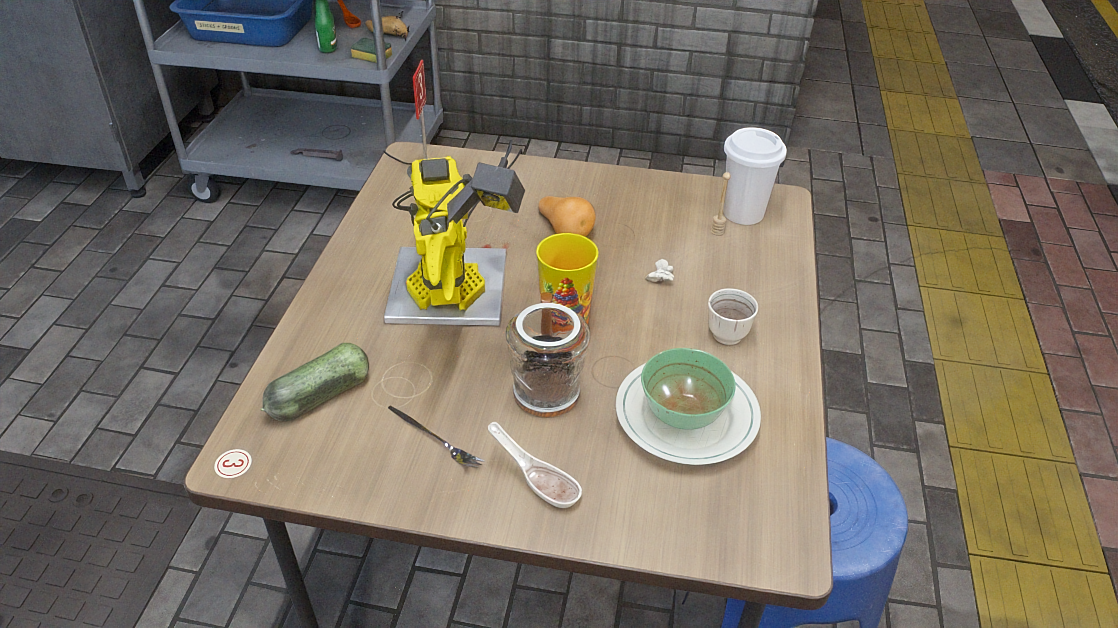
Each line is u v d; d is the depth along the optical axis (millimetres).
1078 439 2084
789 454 1078
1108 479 1997
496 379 1165
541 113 2989
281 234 2638
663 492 1033
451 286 1071
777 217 1448
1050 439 2081
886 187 2886
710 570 956
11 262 2524
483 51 2876
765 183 1373
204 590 1755
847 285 2501
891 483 1414
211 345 2282
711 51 2735
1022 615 1739
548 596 1763
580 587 1777
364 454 1068
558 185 1507
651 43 2755
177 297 2419
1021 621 1729
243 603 1736
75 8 2302
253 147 2717
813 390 1159
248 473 1043
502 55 2878
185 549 1824
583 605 1747
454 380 1163
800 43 2668
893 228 2711
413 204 1196
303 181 2590
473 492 1029
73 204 2748
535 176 1526
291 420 1106
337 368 1113
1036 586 1788
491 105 3004
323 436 1088
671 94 2860
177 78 2821
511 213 1444
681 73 2806
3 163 2920
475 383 1159
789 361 1198
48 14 2323
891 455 2044
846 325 2375
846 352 2302
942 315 2411
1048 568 1820
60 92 2488
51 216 2696
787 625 1375
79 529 1856
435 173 1087
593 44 2792
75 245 2587
